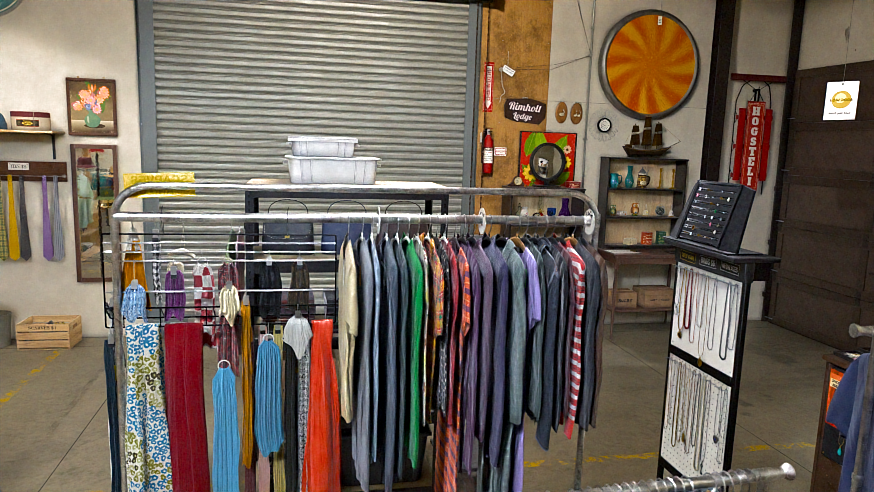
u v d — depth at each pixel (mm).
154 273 2207
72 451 4114
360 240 2426
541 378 2262
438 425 2620
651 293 7058
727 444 2545
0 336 5983
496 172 6955
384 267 2254
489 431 2390
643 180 7142
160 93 6125
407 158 6686
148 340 2211
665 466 2966
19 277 6195
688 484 1374
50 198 6141
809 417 5029
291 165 3251
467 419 2282
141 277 2206
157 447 2258
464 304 2175
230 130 6309
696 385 2742
